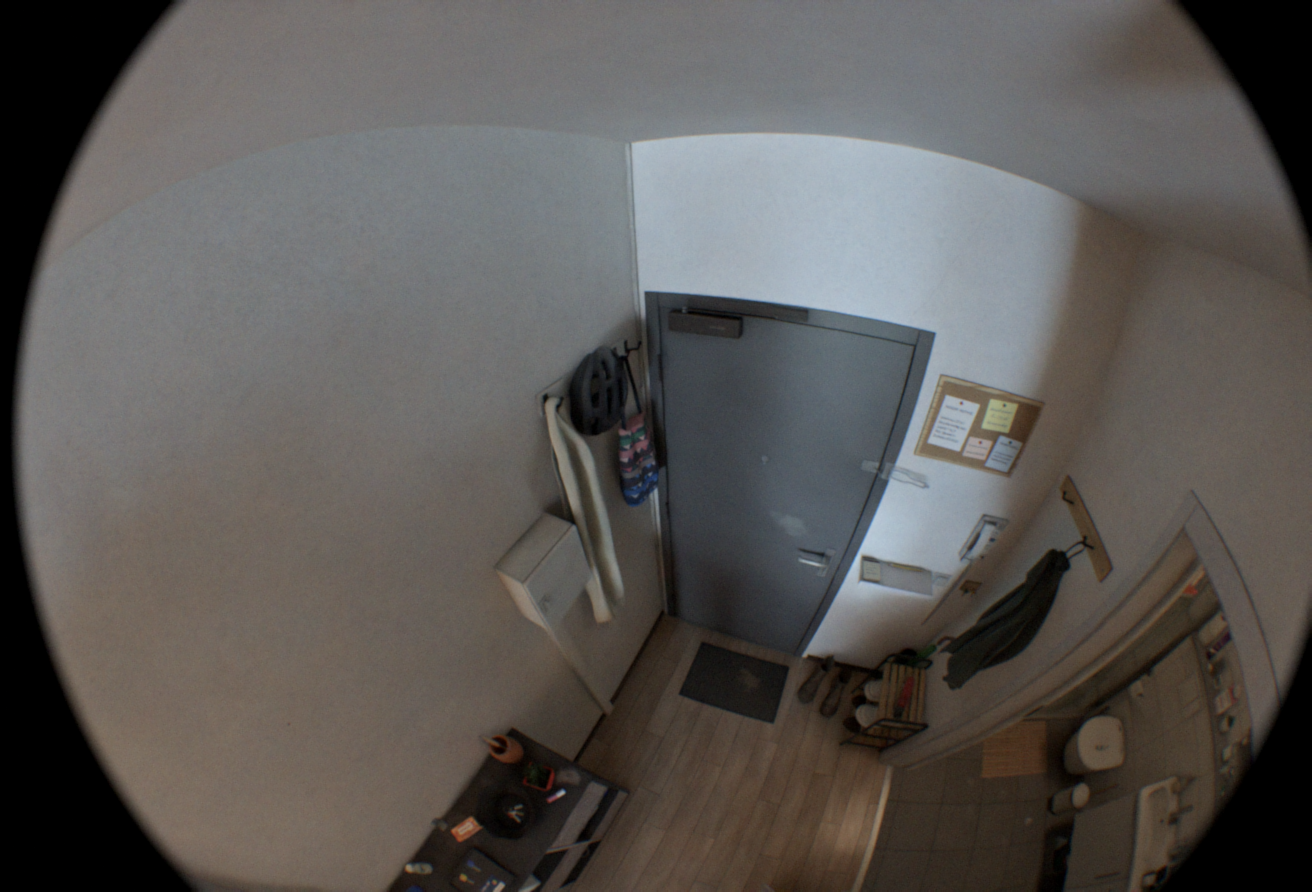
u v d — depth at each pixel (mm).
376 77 197
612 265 1082
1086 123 160
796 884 881
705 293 1148
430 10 128
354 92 203
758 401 1274
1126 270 470
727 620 2135
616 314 1172
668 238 1093
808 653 2018
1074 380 721
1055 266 614
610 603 1456
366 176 369
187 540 198
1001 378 856
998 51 140
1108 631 449
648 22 238
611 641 1685
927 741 1080
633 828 1223
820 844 1060
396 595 594
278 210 260
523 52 266
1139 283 439
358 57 144
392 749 534
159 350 143
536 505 1002
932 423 1023
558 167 752
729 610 2060
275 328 318
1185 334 284
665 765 1541
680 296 1178
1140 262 416
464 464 739
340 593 469
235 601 267
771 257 1001
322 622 426
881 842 980
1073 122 179
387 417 544
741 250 1026
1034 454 896
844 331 1023
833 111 523
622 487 1367
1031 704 694
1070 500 761
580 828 850
